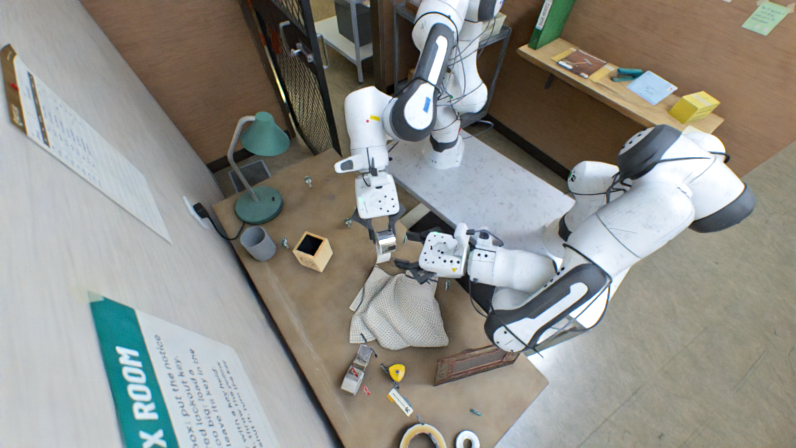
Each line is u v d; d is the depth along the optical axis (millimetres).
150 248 463
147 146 868
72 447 183
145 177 664
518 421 1548
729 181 482
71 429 189
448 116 1137
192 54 1797
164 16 1609
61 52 652
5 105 337
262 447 400
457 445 746
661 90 1574
